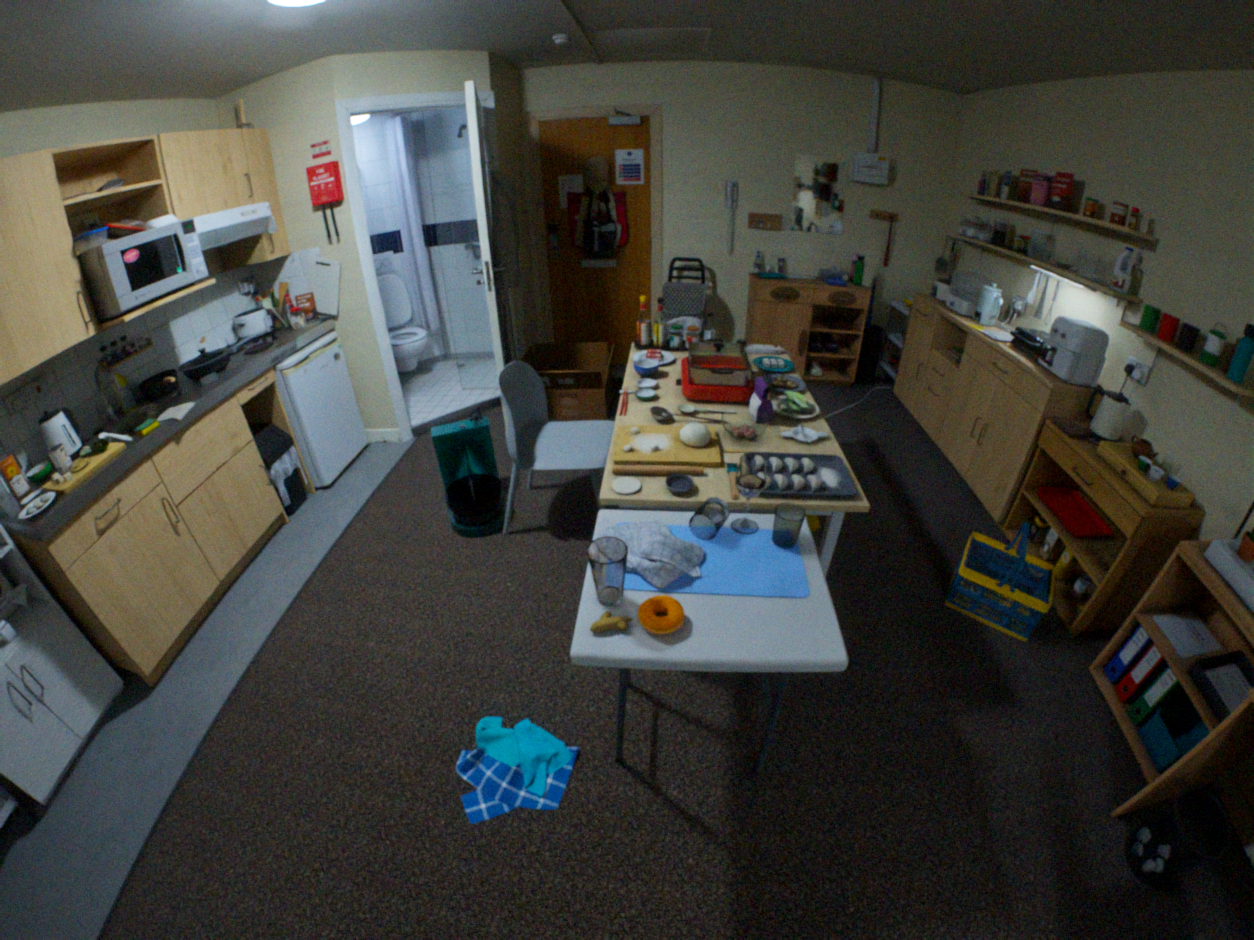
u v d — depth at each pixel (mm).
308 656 1842
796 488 1449
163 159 1537
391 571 2275
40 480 1309
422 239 3545
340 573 2259
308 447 2688
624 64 2944
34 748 1054
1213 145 971
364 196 3345
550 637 1958
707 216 3561
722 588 1173
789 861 1214
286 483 2579
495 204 2500
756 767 1429
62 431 1396
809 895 1124
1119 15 845
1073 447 1750
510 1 1657
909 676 1708
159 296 1629
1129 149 1432
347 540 2467
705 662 1011
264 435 2456
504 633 1975
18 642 1083
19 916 695
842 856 1205
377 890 1134
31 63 701
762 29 2086
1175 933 695
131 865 1008
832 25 1869
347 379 2979
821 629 1058
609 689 1754
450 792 1418
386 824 1309
